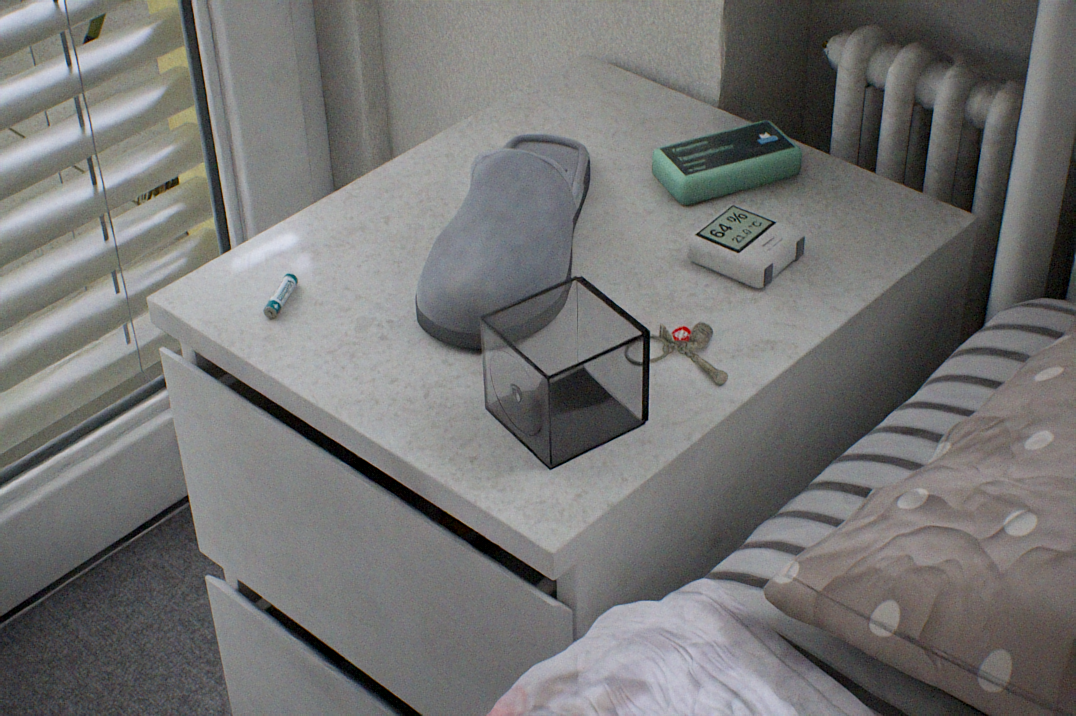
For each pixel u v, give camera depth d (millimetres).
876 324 1270
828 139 1585
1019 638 849
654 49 1504
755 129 1384
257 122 1743
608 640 941
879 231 1315
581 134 1436
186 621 1771
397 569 1207
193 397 1301
